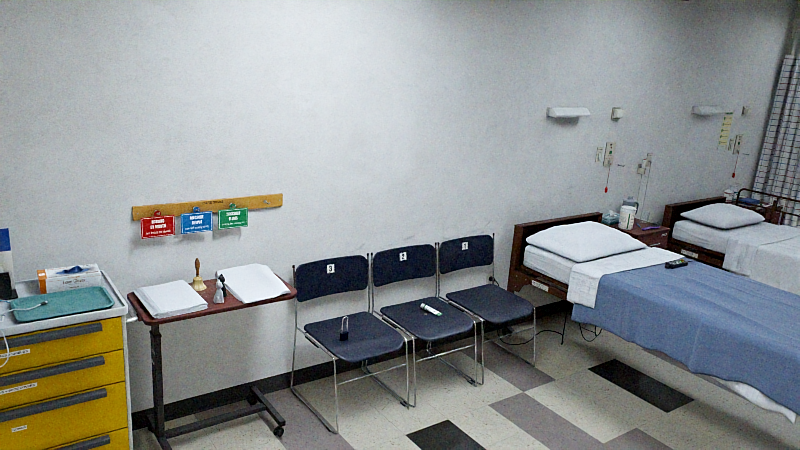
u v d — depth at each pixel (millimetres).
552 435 3590
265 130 3365
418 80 3842
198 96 3118
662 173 5604
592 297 4041
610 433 3647
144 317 2870
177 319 2900
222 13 3077
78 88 2809
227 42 3128
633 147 5259
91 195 2958
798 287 4776
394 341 3606
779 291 3925
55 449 2634
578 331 4937
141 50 2915
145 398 3382
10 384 2437
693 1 5195
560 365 4388
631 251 4552
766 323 3438
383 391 3916
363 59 3588
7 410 2489
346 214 3803
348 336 3613
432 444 3436
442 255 4261
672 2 5042
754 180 6608
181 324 3386
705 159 5950
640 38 4934
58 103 2780
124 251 3113
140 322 3255
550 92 4523
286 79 3356
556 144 4706
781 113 6327
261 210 3476
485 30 4035
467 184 4301
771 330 3333
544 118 4559
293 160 3506
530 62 4333
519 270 4645
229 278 3321
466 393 3958
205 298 3113
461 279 4513
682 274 4113
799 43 6089
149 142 3043
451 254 4328
